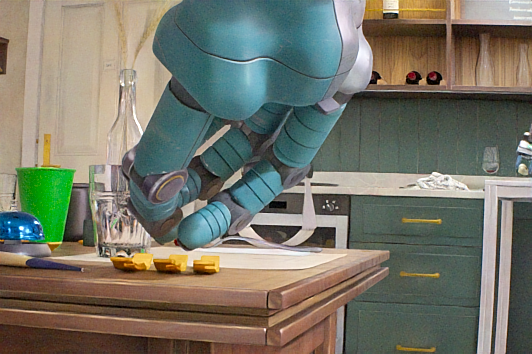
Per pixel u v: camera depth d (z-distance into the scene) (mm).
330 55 508
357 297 3473
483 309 2763
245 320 617
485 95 3721
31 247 884
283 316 659
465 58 3870
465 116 3878
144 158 582
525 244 3262
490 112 3840
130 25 4420
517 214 3262
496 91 3579
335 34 505
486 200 2751
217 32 493
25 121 4601
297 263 935
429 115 3931
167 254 1038
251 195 638
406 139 3969
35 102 4579
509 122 3814
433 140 3929
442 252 3360
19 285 653
